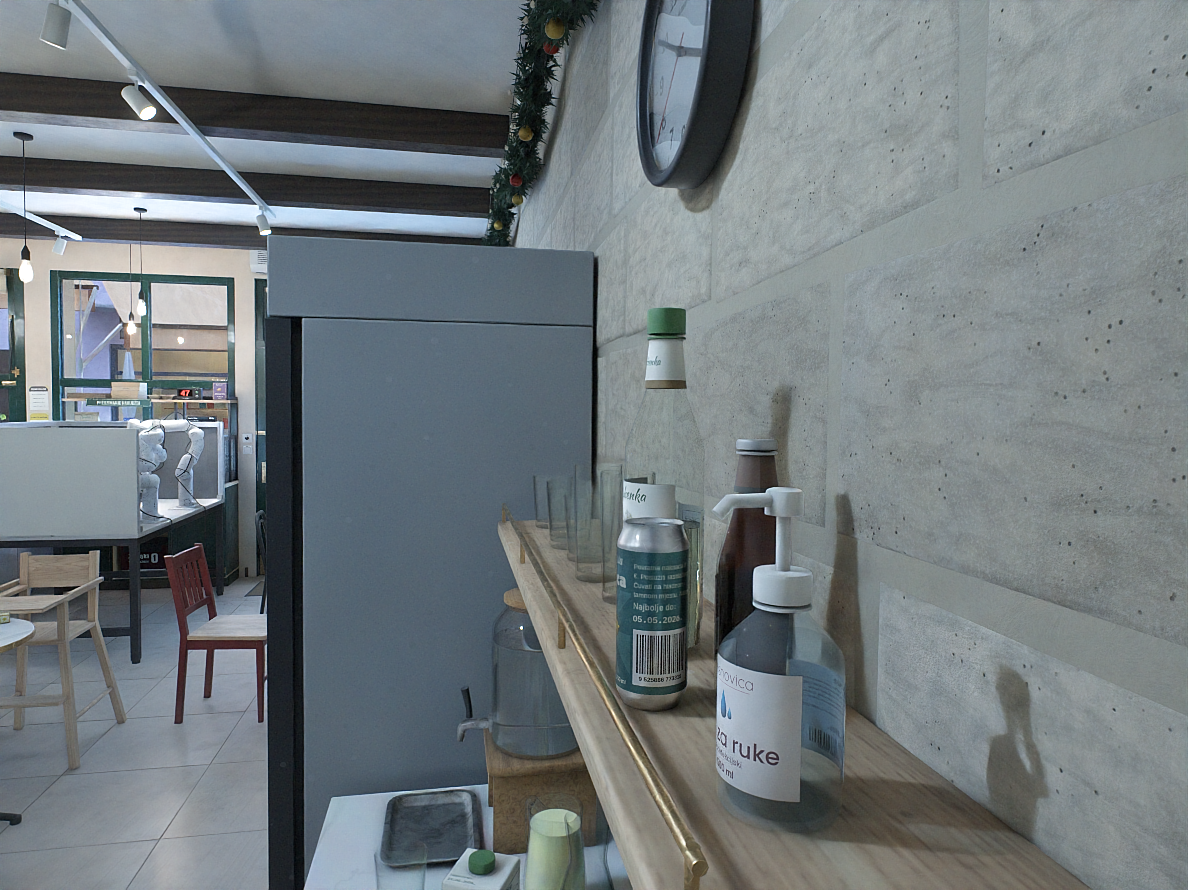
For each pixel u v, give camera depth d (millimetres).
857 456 552
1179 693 311
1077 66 358
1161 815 318
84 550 6432
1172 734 313
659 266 1075
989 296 419
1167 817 315
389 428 1445
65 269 6704
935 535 463
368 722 1461
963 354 439
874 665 534
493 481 1487
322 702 1443
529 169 2346
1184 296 307
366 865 1208
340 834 1294
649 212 1136
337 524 1434
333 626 1441
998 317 411
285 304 1400
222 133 3618
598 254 1518
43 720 3863
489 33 2961
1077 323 359
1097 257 349
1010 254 403
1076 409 359
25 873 2612
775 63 700
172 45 3090
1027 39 390
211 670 4180
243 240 6207
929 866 362
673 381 659
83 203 5578
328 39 3024
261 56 3179
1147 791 324
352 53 3143
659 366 660
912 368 488
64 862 2677
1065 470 366
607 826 1328
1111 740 342
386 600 1458
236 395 7020
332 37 3007
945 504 454
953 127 451
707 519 875
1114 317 339
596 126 1551
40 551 6571
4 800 3087
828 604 596
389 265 1432
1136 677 330
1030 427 388
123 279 6797
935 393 464
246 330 7012
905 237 499
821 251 610
